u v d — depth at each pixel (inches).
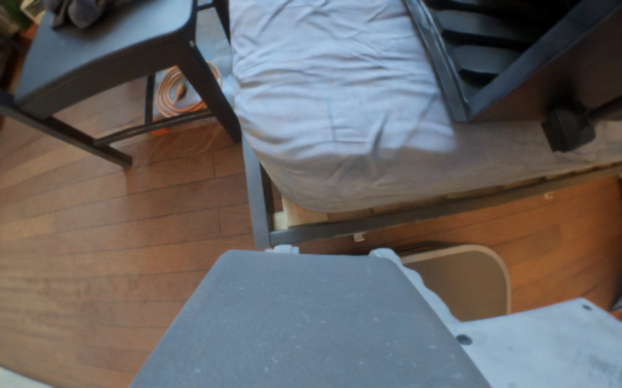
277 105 6.46
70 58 11.02
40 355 25.39
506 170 7.13
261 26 6.79
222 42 30.76
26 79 11.09
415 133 6.27
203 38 30.97
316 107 6.39
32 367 25.00
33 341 25.69
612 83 2.91
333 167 6.52
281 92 6.46
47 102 12.60
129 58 12.08
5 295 26.66
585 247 26.12
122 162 26.96
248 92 6.81
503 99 4.19
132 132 21.28
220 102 19.34
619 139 6.49
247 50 6.95
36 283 26.98
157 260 27.31
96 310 26.53
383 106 6.36
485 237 26.93
